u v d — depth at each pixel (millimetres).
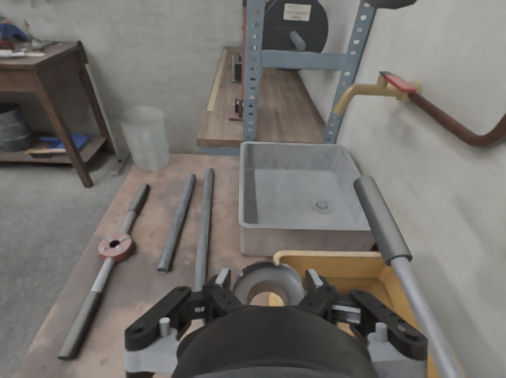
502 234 300
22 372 368
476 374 327
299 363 61
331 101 884
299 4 705
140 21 1688
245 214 608
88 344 399
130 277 487
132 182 697
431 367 307
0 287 1340
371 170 602
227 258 529
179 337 151
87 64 1664
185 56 1830
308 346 69
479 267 327
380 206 265
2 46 1475
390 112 531
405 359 110
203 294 168
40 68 1429
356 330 154
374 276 416
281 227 467
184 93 2004
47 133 2183
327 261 386
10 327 1199
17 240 1566
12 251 1506
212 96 1078
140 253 528
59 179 2015
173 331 133
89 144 2084
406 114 480
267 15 720
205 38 1757
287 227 467
